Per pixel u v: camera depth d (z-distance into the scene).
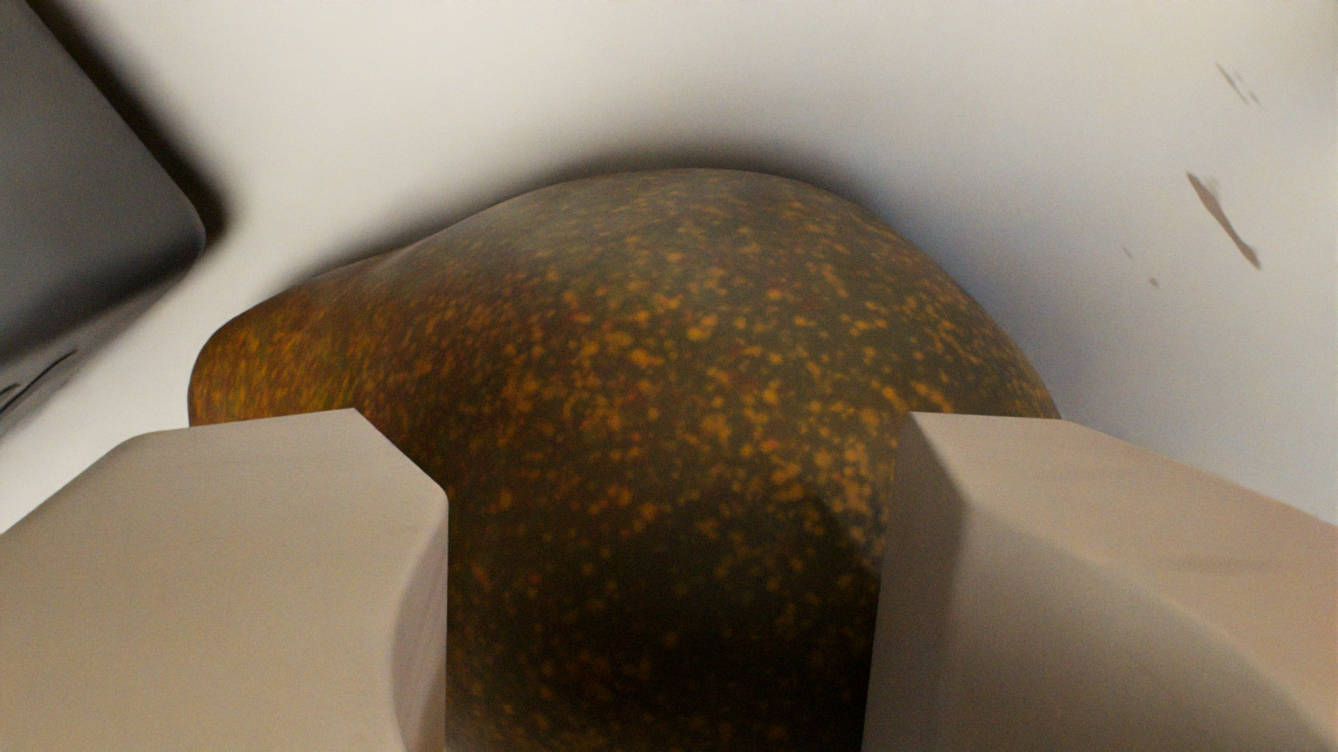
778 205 0.165
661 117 0.203
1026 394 0.158
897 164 0.195
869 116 0.194
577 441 0.148
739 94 0.199
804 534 0.143
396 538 0.093
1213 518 0.103
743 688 0.144
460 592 0.150
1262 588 0.091
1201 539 0.099
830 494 0.144
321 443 0.113
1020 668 0.101
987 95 0.188
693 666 0.144
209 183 0.231
